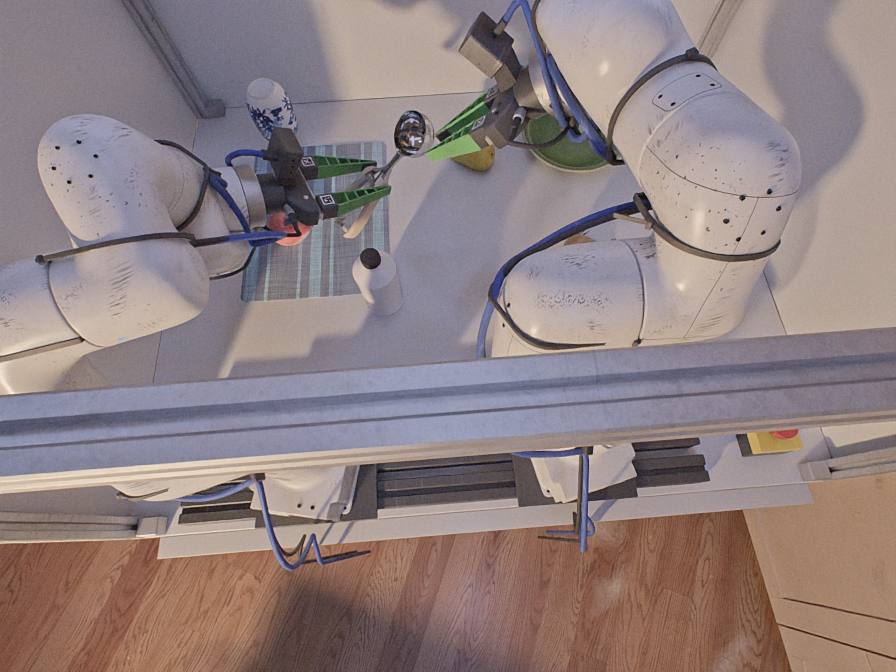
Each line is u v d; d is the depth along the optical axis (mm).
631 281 317
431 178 1003
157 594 1413
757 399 166
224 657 1352
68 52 697
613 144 366
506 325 349
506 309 344
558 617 1384
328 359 852
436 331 871
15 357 347
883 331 175
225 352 858
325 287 905
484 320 376
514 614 1388
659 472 743
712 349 173
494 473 737
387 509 756
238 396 168
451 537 1467
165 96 946
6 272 343
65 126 338
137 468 159
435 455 180
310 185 996
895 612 928
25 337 341
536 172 1007
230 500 724
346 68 1015
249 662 1347
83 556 1453
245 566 1440
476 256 930
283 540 743
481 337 397
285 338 868
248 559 1447
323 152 1029
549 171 1008
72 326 346
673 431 171
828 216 753
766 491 765
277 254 933
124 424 171
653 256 322
